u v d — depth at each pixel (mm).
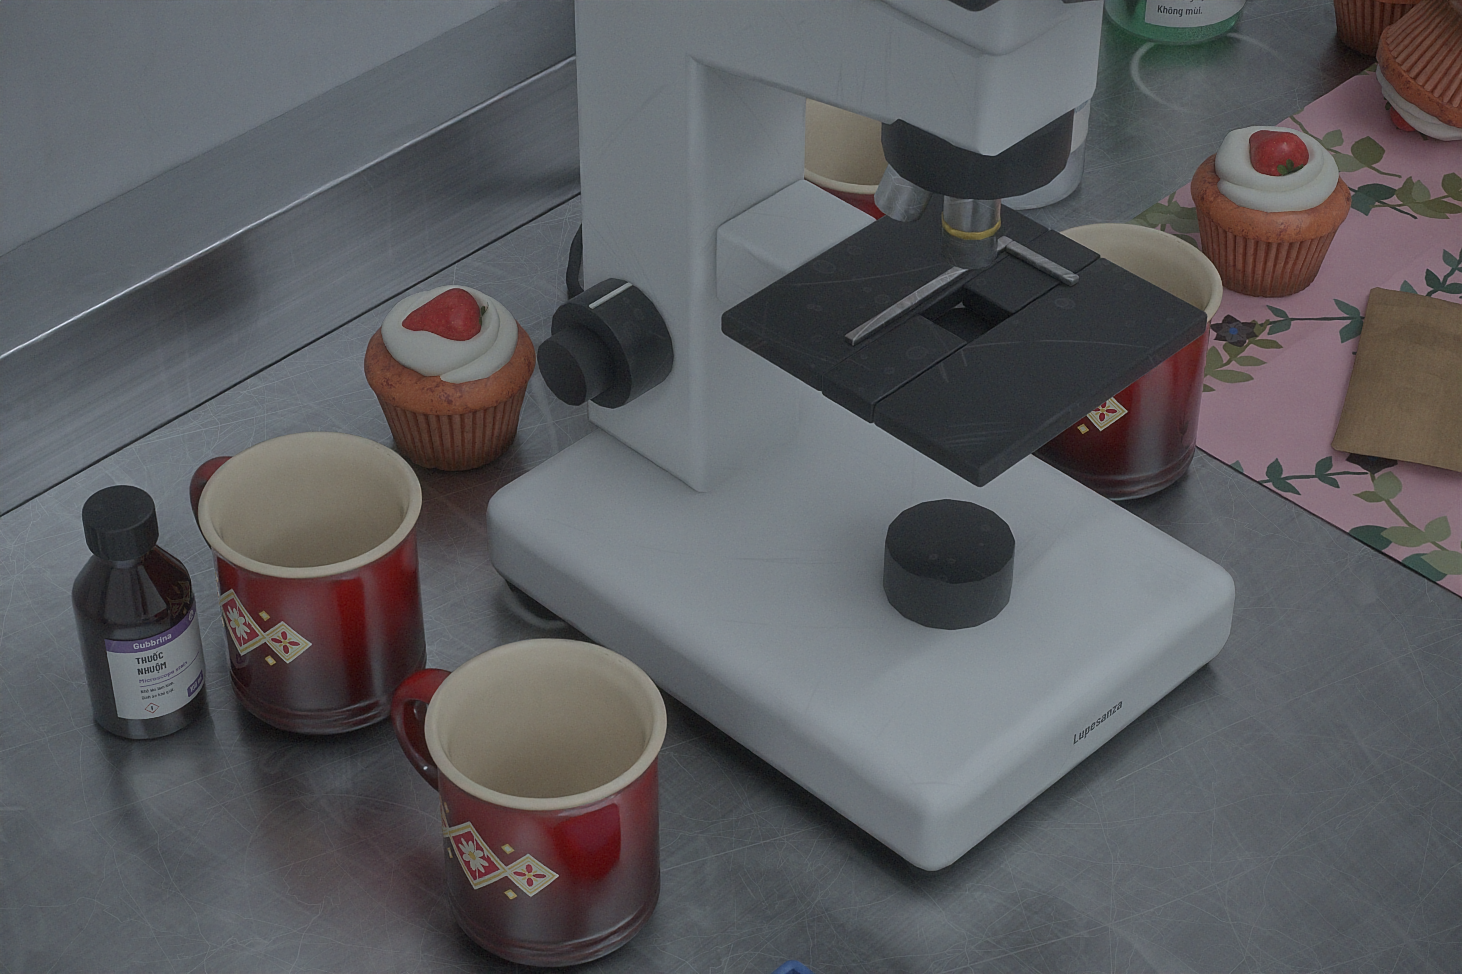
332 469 1248
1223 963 1156
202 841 1205
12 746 1245
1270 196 1436
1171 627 1231
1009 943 1164
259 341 1423
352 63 1477
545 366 1243
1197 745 1245
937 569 1214
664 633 1234
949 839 1169
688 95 1162
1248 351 1442
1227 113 1599
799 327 1148
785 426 1308
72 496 1364
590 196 1239
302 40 1446
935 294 1163
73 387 1350
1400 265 1494
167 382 1392
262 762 1238
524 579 1292
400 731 1181
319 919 1174
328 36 1457
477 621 1302
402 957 1159
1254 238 1441
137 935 1167
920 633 1222
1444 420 1379
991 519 1237
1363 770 1234
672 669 1240
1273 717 1257
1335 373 1428
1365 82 1620
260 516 1250
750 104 1185
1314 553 1335
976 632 1223
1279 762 1238
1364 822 1212
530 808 1086
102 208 1395
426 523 1350
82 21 1343
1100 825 1211
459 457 1369
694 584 1245
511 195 1506
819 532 1269
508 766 1178
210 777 1231
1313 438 1394
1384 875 1190
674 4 1142
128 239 1376
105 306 1342
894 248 1186
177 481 1372
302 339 1444
